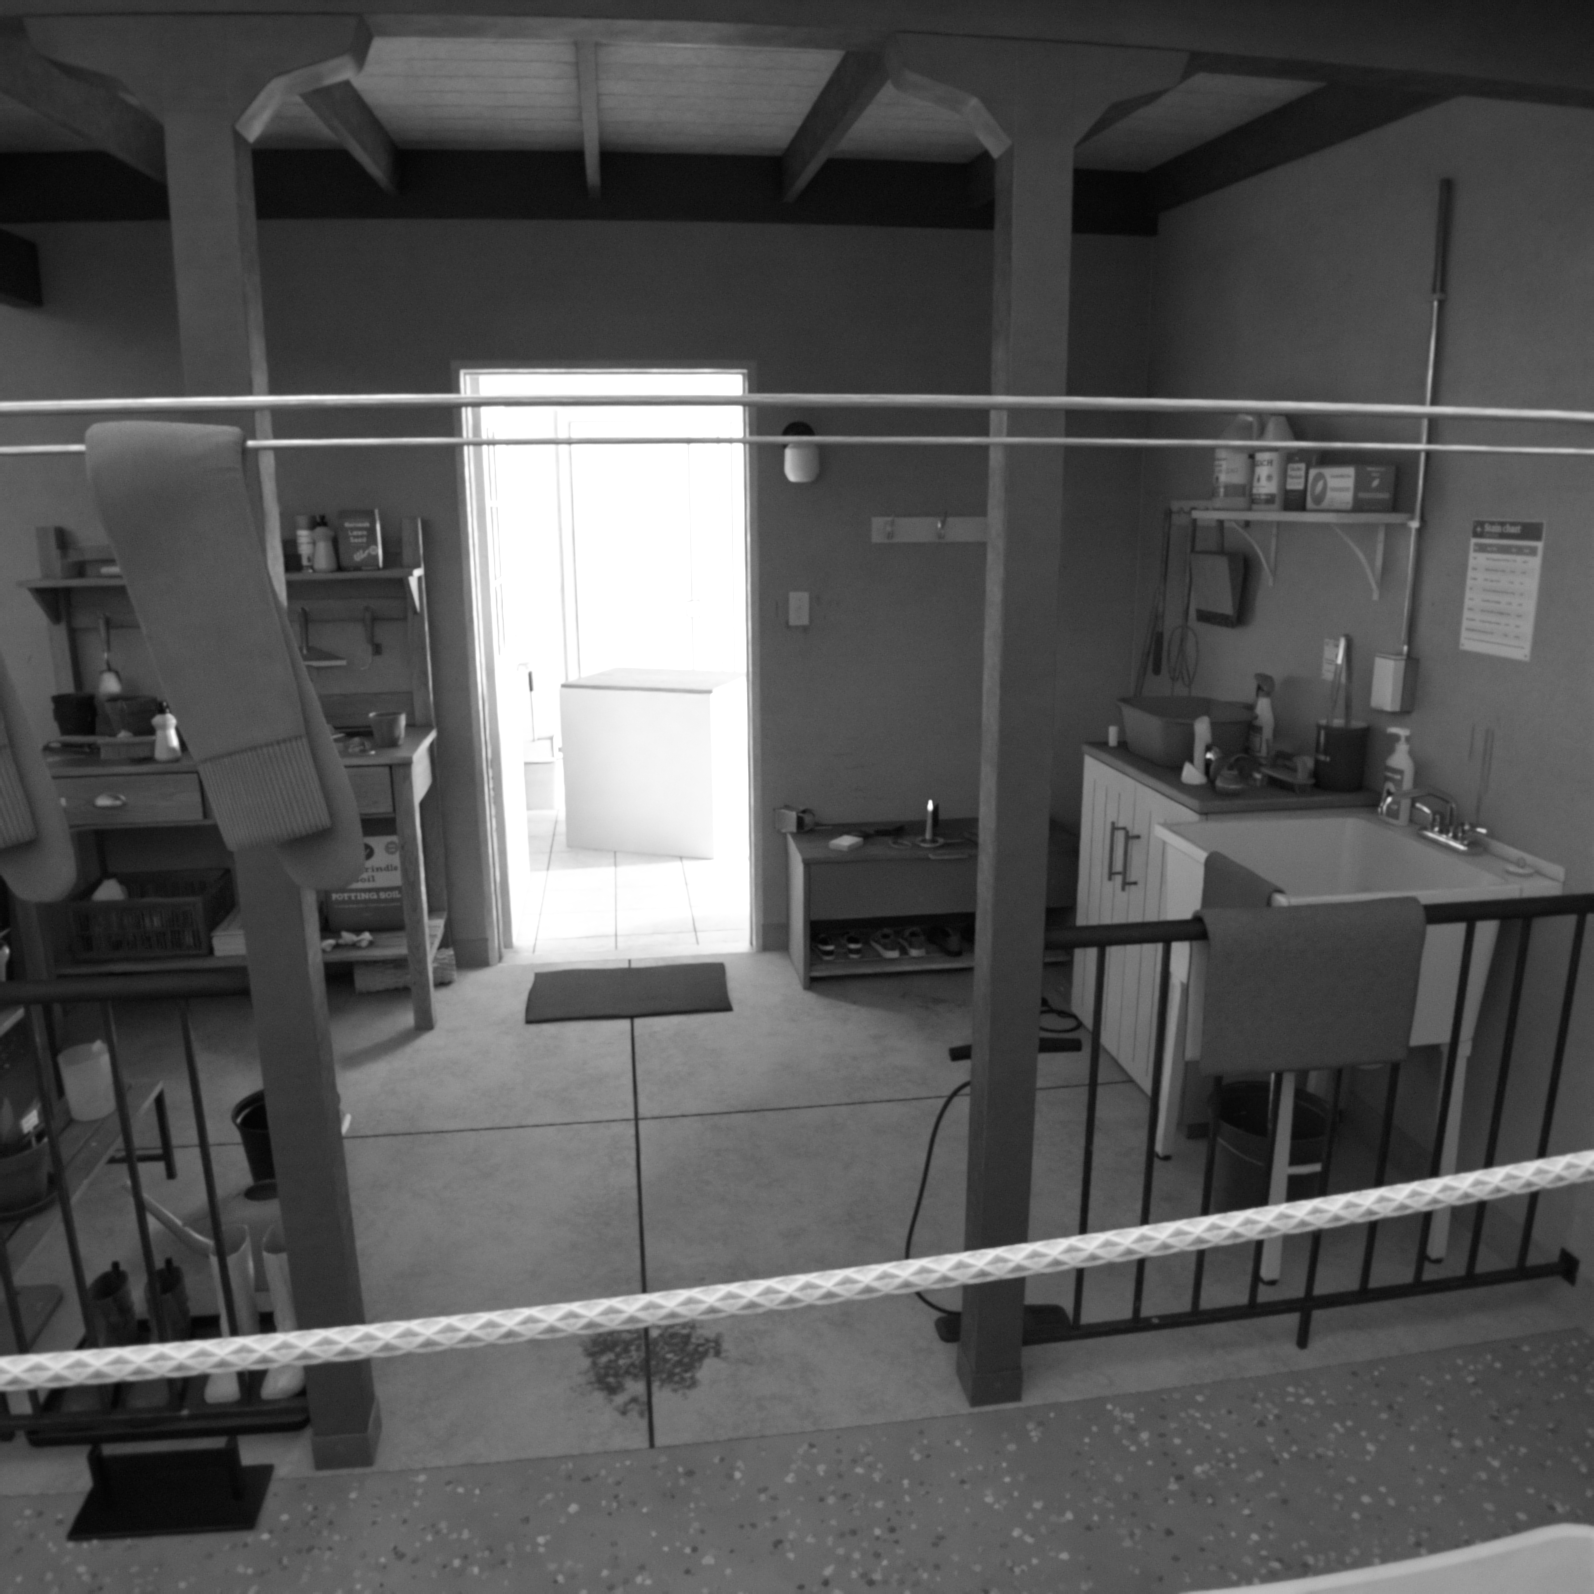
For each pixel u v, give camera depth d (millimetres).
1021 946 1974
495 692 4236
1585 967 2315
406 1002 4004
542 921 4787
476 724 4124
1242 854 2861
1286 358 3289
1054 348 1760
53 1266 2567
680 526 6705
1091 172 3944
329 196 3646
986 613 1920
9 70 2387
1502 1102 2236
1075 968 3731
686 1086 3419
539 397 379
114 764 3476
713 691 5435
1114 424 4191
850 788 4362
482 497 4079
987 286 4024
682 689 5476
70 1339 2334
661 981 4160
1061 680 4379
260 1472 1997
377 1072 3503
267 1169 2812
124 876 3954
